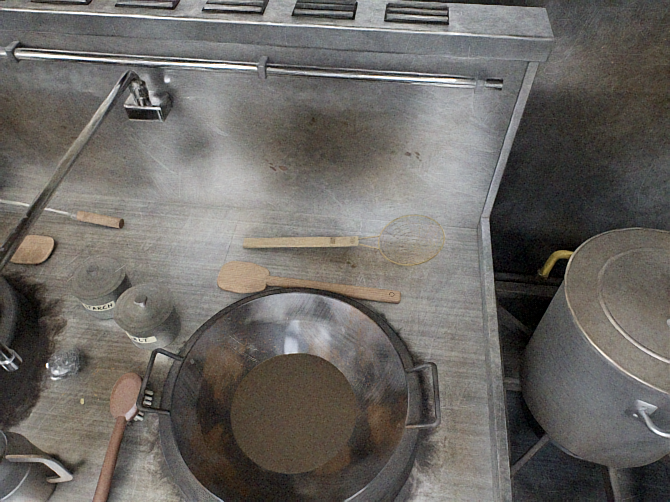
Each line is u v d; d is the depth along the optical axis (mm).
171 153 1194
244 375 997
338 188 1210
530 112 1086
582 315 880
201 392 935
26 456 769
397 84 981
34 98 1122
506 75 938
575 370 923
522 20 873
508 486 840
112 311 1083
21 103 1138
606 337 851
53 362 1000
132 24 914
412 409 878
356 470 847
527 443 1269
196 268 1184
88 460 912
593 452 1021
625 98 1034
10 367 717
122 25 918
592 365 877
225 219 1281
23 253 1202
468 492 873
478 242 1221
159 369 1023
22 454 808
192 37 918
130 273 1176
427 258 1141
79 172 1284
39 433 944
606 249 969
